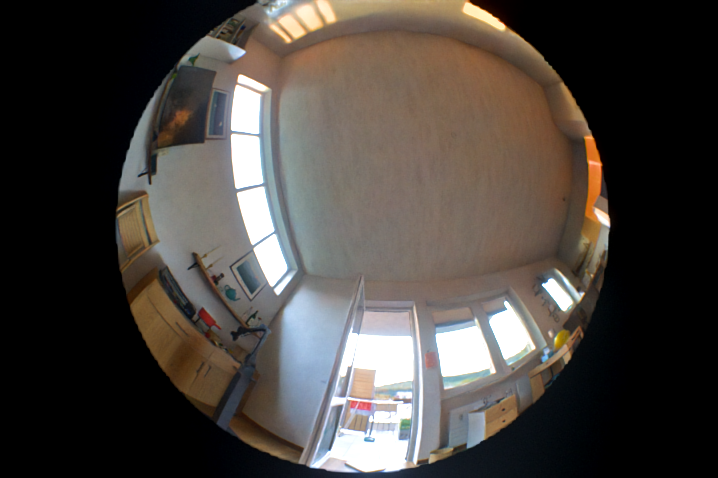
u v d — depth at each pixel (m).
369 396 1.476
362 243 2.336
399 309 2.097
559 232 1.293
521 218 1.616
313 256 2.628
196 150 0.605
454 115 1.341
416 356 1.258
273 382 0.733
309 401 0.620
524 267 1.880
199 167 0.703
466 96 1.144
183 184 0.547
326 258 2.589
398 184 1.892
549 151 0.845
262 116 1.549
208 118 0.587
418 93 1.316
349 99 1.503
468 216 1.863
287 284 2.259
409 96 1.364
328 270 2.703
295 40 0.766
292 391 0.695
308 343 1.399
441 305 1.996
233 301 1.092
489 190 1.633
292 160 1.974
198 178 0.720
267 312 1.629
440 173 1.723
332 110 1.598
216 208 1.004
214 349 0.405
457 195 1.786
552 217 1.304
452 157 1.599
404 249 2.258
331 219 2.260
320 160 1.922
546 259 1.661
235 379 0.297
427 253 2.220
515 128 1.063
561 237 1.290
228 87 0.614
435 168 1.712
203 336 0.377
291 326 1.631
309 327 1.656
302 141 1.835
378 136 1.679
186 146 0.464
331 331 1.617
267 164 1.902
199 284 0.694
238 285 1.232
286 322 1.687
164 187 0.324
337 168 1.936
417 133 1.572
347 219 2.215
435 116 1.418
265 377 0.759
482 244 1.980
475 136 1.384
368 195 2.021
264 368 0.877
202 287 0.722
